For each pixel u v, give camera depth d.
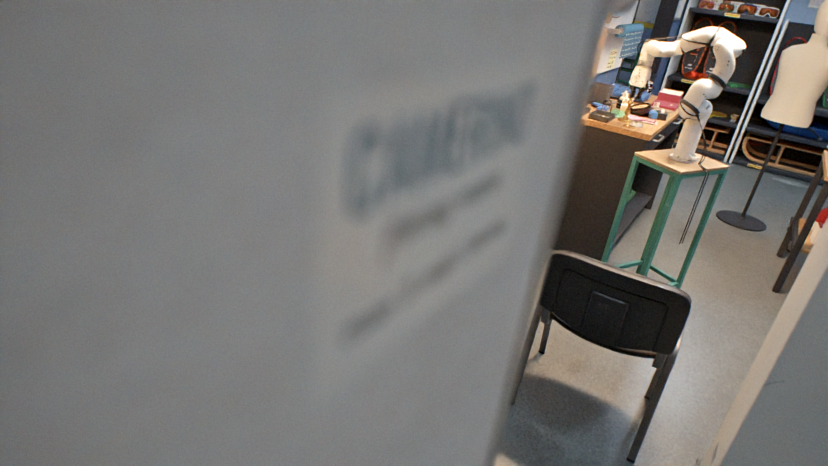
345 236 0.166
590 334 1.917
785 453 1.472
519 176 0.279
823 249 1.390
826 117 5.779
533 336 2.180
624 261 3.567
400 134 0.172
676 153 2.781
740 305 3.219
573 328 2.036
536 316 2.159
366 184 0.165
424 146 0.187
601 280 1.776
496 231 0.279
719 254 3.823
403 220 0.193
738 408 1.666
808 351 1.357
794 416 1.427
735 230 4.251
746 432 1.514
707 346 2.807
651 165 2.753
